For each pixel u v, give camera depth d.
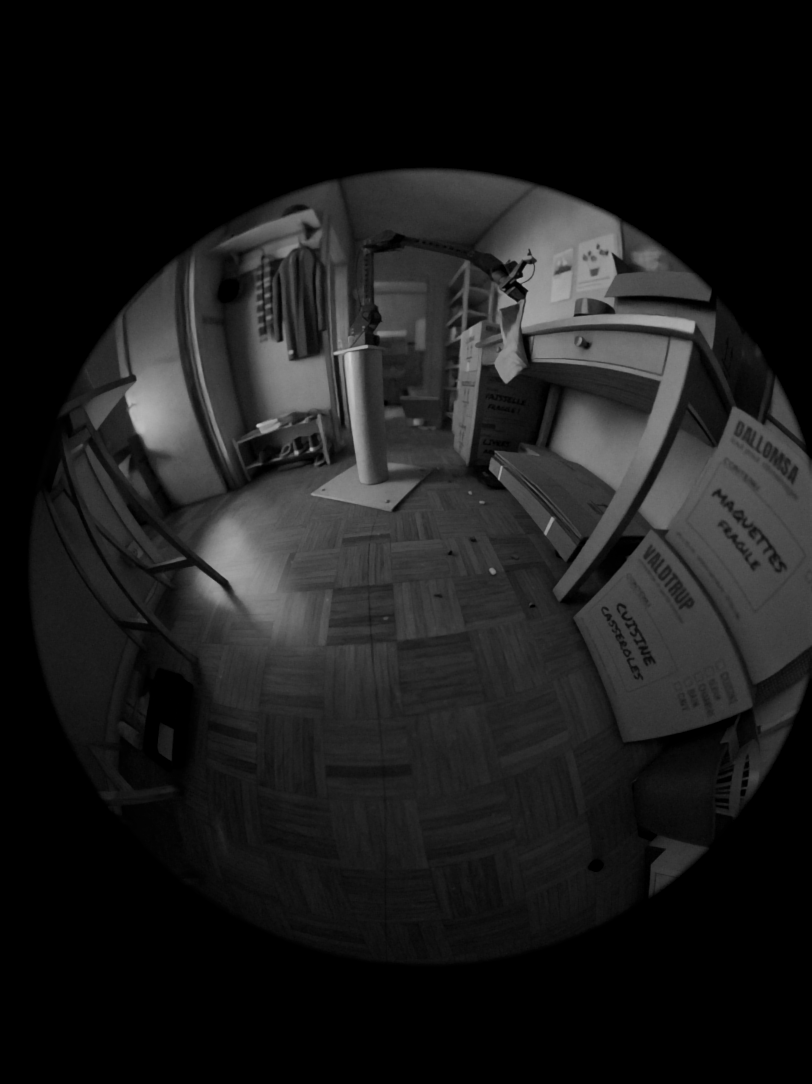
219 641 0.430
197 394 0.543
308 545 0.710
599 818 0.157
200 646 0.404
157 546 0.715
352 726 0.351
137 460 0.539
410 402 1.722
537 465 0.756
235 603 0.523
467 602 0.572
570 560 0.508
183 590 0.528
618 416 0.581
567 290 0.366
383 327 2.578
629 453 0.599
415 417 1.943
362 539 0.735
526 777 0.274
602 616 0.417
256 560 0.653
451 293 1.210
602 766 0.251
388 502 0.883
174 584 0.541
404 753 0.322
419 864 0.147
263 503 0.940
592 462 0.835
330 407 1.160
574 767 0.268
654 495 0.530
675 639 0.212
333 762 0.293
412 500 0.920
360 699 0.393
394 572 0.637
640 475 0.257
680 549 0.217
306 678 0.410
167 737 0.182
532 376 0.783
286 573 0.618
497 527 0.807
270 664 0.418
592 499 0.601
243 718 0.312
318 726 0.341
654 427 0.191
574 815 0.185
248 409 0.964
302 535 0.749
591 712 0.350
